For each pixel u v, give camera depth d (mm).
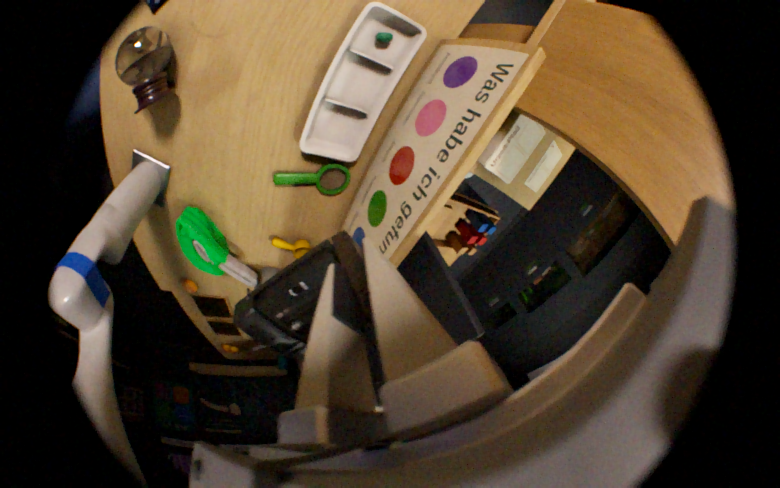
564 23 83
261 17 116
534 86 176
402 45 237
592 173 1449
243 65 171
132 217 131
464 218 772
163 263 339
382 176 370
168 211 268
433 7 176
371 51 236
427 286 343
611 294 1219
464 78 206
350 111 321
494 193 1889
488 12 508
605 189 1319
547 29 115
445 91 239
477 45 177
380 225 363
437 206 261
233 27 106
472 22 579
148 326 1309
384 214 354
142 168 150
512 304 2385
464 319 272
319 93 253
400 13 169
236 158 293
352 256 96
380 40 215
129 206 121
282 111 272
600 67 77
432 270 336
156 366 1307
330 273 85
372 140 388
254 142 290
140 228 231
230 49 135
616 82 68
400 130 331
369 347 492
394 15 173
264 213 416
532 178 413
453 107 228
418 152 287
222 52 131
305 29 168
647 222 840
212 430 1304
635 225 990
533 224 2219
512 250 2476
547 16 99
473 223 732
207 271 387
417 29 202
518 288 2343
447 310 301
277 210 426
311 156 366
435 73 255
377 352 459
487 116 185
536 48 108
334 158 390
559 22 89
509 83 152
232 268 375
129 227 124
